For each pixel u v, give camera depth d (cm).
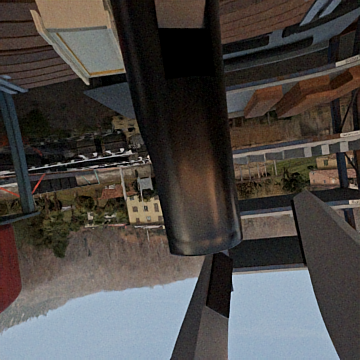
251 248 167.9
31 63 50.1
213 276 11.5
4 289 75.7
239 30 48.7
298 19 49.7
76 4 19.5
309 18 50.3
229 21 45.1
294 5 45.3
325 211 7.6
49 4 19.4
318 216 7.7
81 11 19.5
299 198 9.2
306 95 120.5
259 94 128.6
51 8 19.4
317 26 147.5
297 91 129.1
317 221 7.6
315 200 8.3
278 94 127.1
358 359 5.2
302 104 131.3
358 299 5.5
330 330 5.6
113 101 142.0
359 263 5.9
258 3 42.2
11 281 78.1
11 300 78.0
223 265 12.3
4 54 47.4
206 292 10.9
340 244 6.5
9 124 85.3
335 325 5.6
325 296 6.0
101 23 19.6
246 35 51.1
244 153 130.7
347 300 5.6
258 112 160.4
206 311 10.3
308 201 8.6
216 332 10.0
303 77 123.3
